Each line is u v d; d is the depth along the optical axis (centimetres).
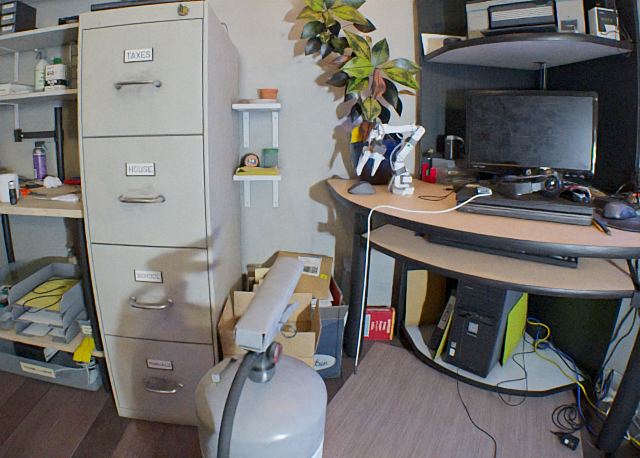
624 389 66.0
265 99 136.9
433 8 142.9
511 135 113.7
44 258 172.1
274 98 151.9
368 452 90.2
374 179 140.2
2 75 161.7
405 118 157.1
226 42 120.8
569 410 89.2
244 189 163.0
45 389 111.7
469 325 109.9
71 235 169.8
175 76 90.7
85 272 109.9
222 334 94.9
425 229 82.9
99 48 90.5
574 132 99.2
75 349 112.7
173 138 92.6
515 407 98.0
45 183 141.7
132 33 89.8
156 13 89.0
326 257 154.9
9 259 162.7
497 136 117.0
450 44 119.3
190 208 94.5
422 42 144.9
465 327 111.2
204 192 94.2
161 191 94.3
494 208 86.5
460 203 92.6
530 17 101.1
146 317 98.9
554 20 95.3
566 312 111.5
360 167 123.4
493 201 86.3
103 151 93.7
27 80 161.5
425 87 147.1
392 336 156.6
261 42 155.8
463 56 128.9
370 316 154.7
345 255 165.3
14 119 164.1
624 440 69.2
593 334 95.1
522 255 84.0
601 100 102.8
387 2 151.4
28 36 136.0
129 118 92.4
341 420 105.5
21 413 96.5
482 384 103.1
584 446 72.9
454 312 114.8
